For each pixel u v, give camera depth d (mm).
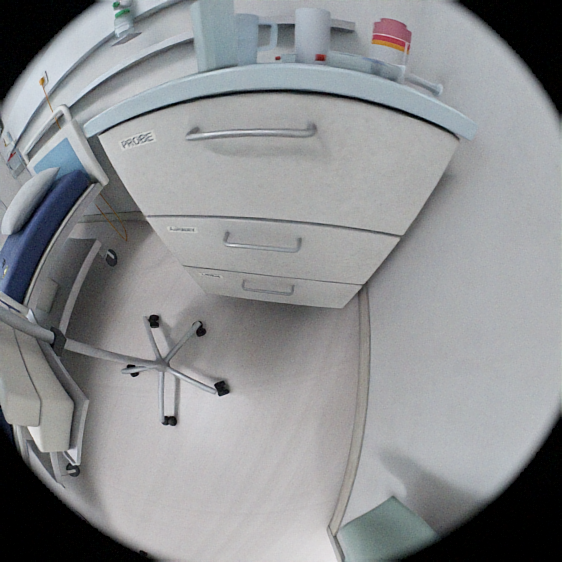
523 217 119
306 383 708
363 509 229
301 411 646
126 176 285
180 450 521
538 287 91
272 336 818
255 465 511
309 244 420
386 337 576
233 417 631
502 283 169
